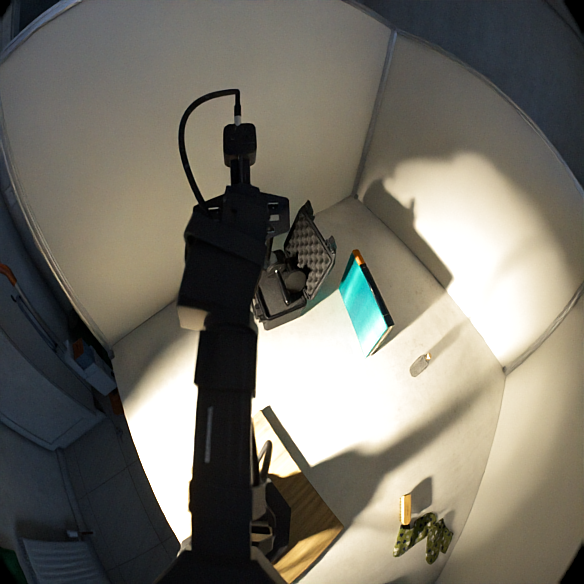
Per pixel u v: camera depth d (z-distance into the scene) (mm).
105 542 656
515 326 627
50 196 255
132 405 511
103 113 273
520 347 616
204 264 170
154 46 269
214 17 305
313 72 559
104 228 403
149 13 216
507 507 266
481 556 229
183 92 375
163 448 475
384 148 920
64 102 192
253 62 434
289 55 477
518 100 545
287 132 648
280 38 429
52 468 636
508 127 424
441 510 434
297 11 396
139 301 595
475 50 625
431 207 845
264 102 529
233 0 300
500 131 460
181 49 311
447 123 633
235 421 137
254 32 382
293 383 628
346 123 803
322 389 628
